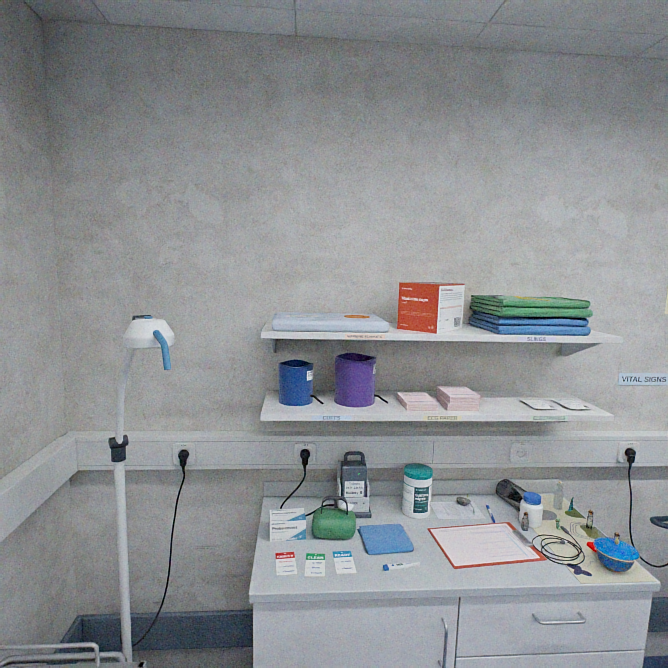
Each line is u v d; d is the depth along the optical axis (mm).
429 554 1509
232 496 1861
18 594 1480
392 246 1763
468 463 1848
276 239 1728
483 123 1722
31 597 1553
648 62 1734
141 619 1884
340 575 1395
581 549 1540
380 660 1382
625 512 2004
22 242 1472
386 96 1683
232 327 1763
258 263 1735
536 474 1946
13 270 1428
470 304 1819
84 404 1764
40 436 1593
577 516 1762
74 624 1828
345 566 1434
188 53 1614
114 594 1885
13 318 1432
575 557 1509
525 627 1402
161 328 1074
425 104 1697
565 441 1866
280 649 1352
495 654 1408
